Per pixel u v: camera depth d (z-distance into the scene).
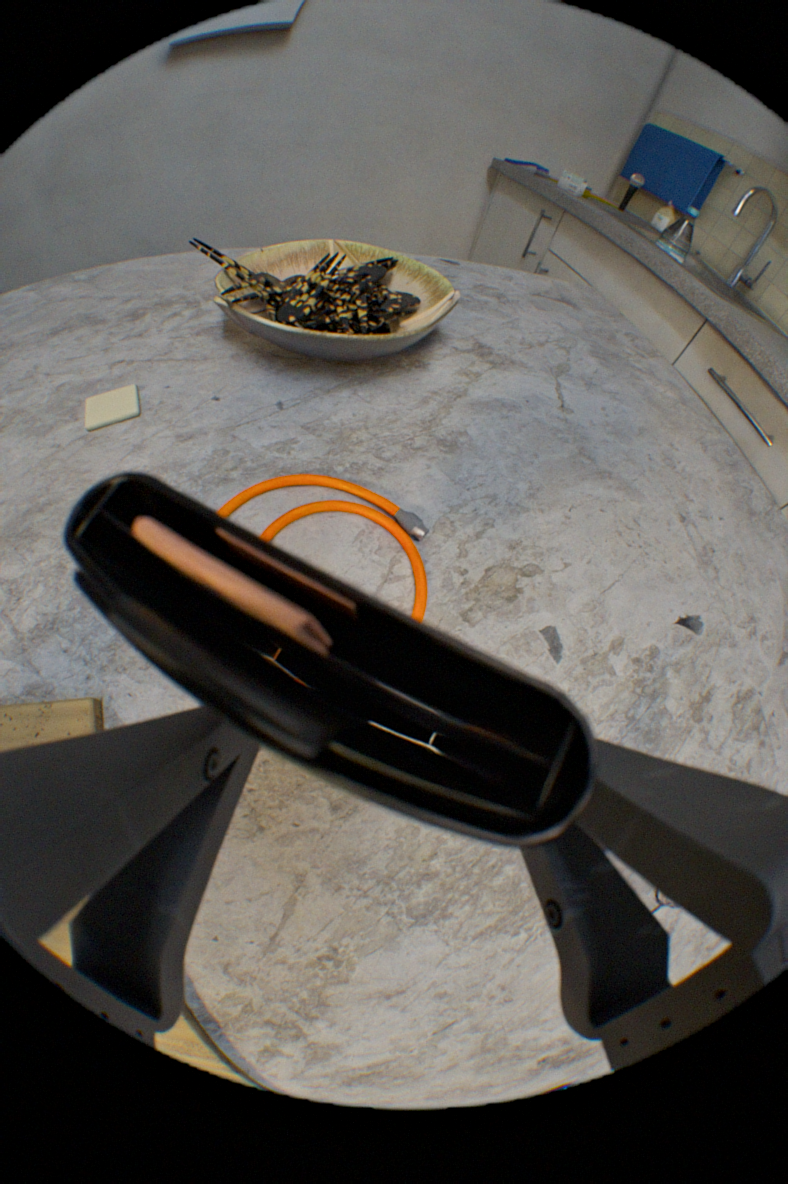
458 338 0.450
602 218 0.745
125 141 0.637
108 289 0.380
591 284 0.892
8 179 0.453
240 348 0.359
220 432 0.300
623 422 0.445
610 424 0.434
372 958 0.150
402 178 1.084
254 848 0.171
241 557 0.051
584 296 0.663
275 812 0.183
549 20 0.456
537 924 0.173
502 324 0.499
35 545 0.217
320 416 0.332
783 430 0.541
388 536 0.287
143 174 0.777
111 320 0.349
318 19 0.442
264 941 0.144
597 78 0.718
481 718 0.075
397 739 0.091
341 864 0.176
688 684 0.280
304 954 0.144
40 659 0.185
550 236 0.971
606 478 0.380
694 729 0.260
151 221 0.937
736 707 0.279
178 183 0.861
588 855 0.056
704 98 0.554
